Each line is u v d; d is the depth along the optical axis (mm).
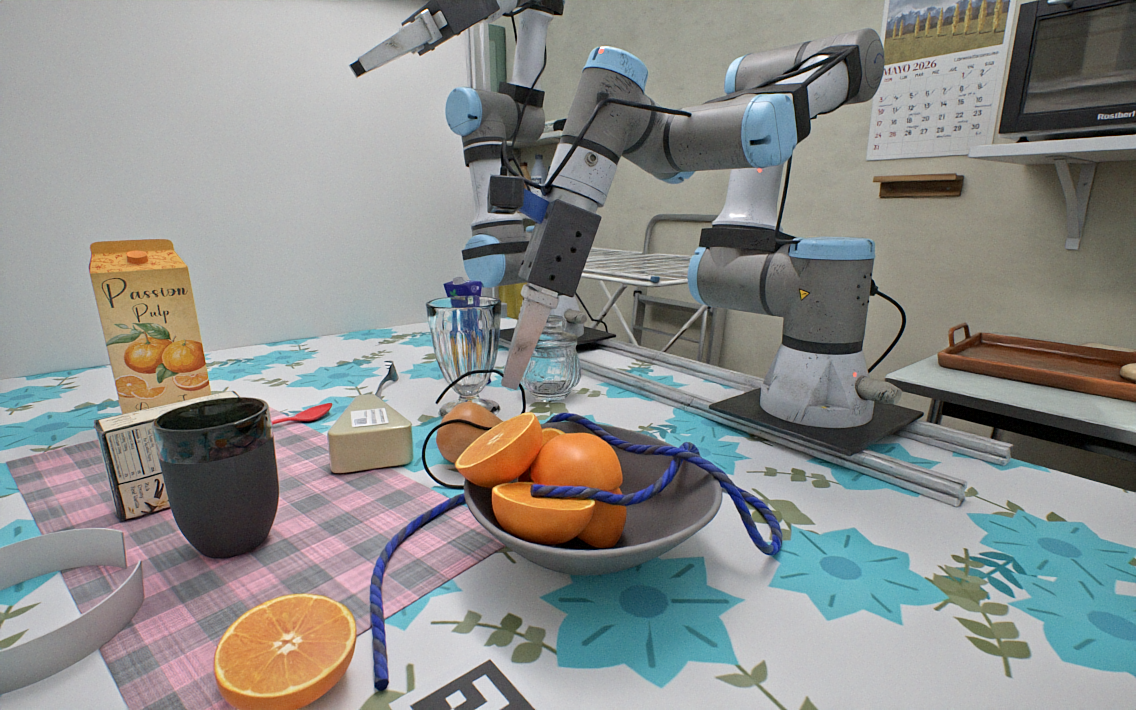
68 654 341
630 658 349
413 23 710
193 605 395
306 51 1095
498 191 501
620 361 1010
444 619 383
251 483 432
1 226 884
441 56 1258
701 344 2022
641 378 842
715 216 2014
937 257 1508
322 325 1211
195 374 696
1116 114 968
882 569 433
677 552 456
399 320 1315
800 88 515
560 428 548
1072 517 504
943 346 1531
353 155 1184
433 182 1302
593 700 320
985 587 413
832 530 485
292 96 1095
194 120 1008
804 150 1744
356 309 1249
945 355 1097
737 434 688
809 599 401
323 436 683
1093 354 1140
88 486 563
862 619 381
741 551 457
